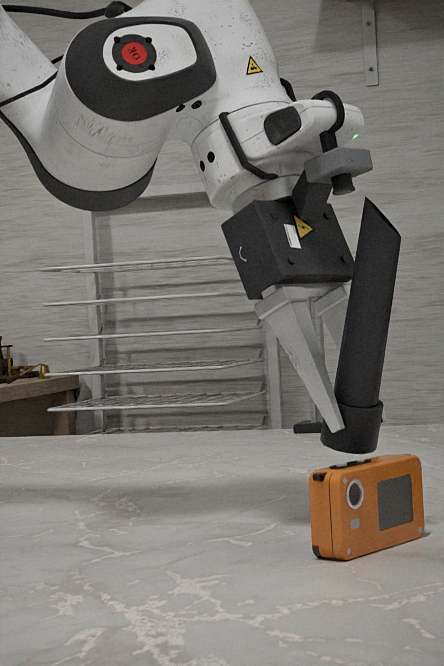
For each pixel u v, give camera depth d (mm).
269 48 981
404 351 2369
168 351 2503
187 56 930
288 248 923
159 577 800
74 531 994
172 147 2487
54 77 966
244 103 945
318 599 715
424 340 2358
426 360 2358
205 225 2473
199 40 943
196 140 964
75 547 923
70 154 976
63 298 2563
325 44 2394
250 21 977
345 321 913
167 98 924
